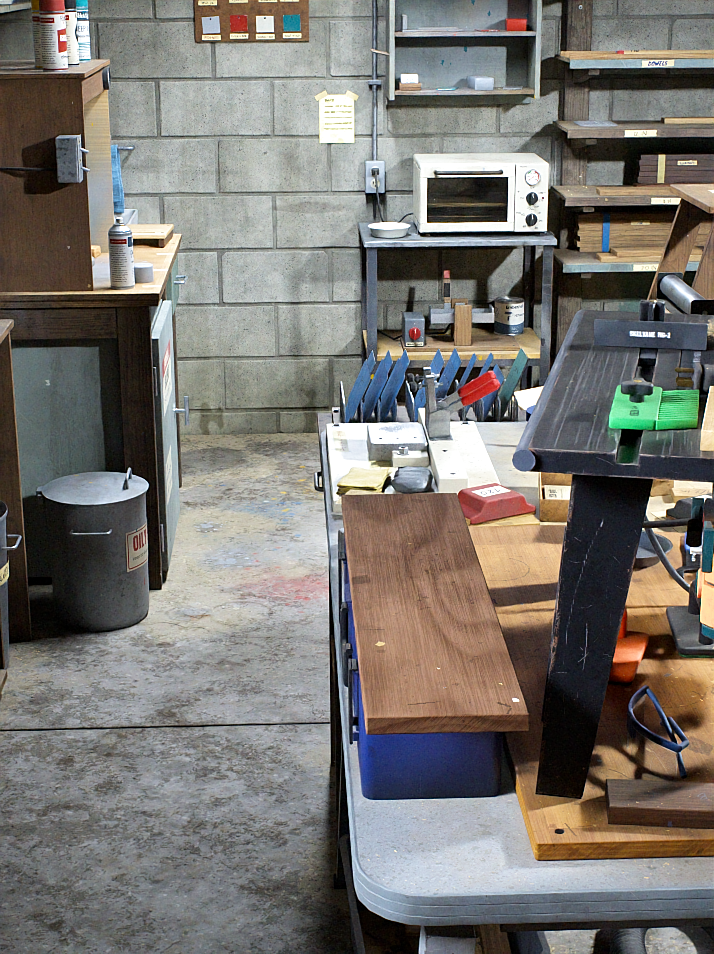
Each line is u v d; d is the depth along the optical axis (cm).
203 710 383.1
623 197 551.5
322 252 589.3
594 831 147.7
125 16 561.1
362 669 148.3
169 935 294.2
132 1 559.7
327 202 583.8
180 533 502.7
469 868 145.3
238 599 450.1
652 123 562.7
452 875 144.2
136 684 397.2
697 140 582.7
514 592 203.9
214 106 571.7
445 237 552.0
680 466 139.8
